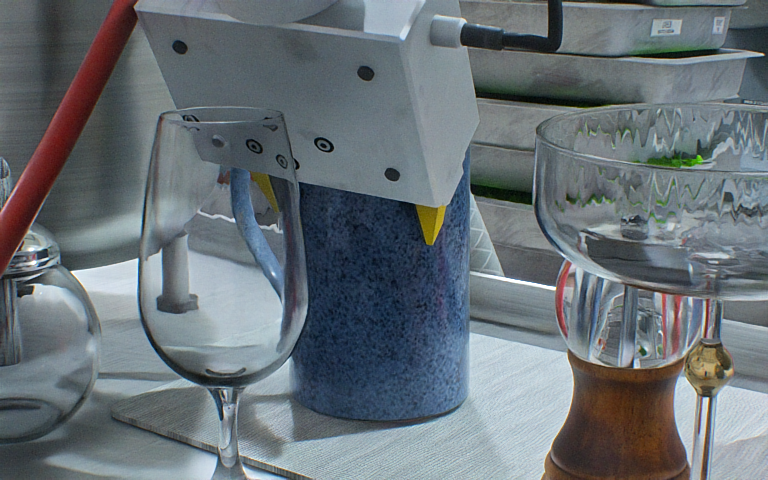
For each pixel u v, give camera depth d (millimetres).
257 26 427
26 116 589
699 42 2318
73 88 450
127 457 515
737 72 2348
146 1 445
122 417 556
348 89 435
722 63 2275
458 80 464
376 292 535
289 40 426
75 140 444
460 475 496
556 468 453
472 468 503
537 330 705
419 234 533
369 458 513
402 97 428
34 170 429
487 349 660
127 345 667
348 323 540
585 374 441
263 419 555
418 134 441
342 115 449
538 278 2333
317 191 536
